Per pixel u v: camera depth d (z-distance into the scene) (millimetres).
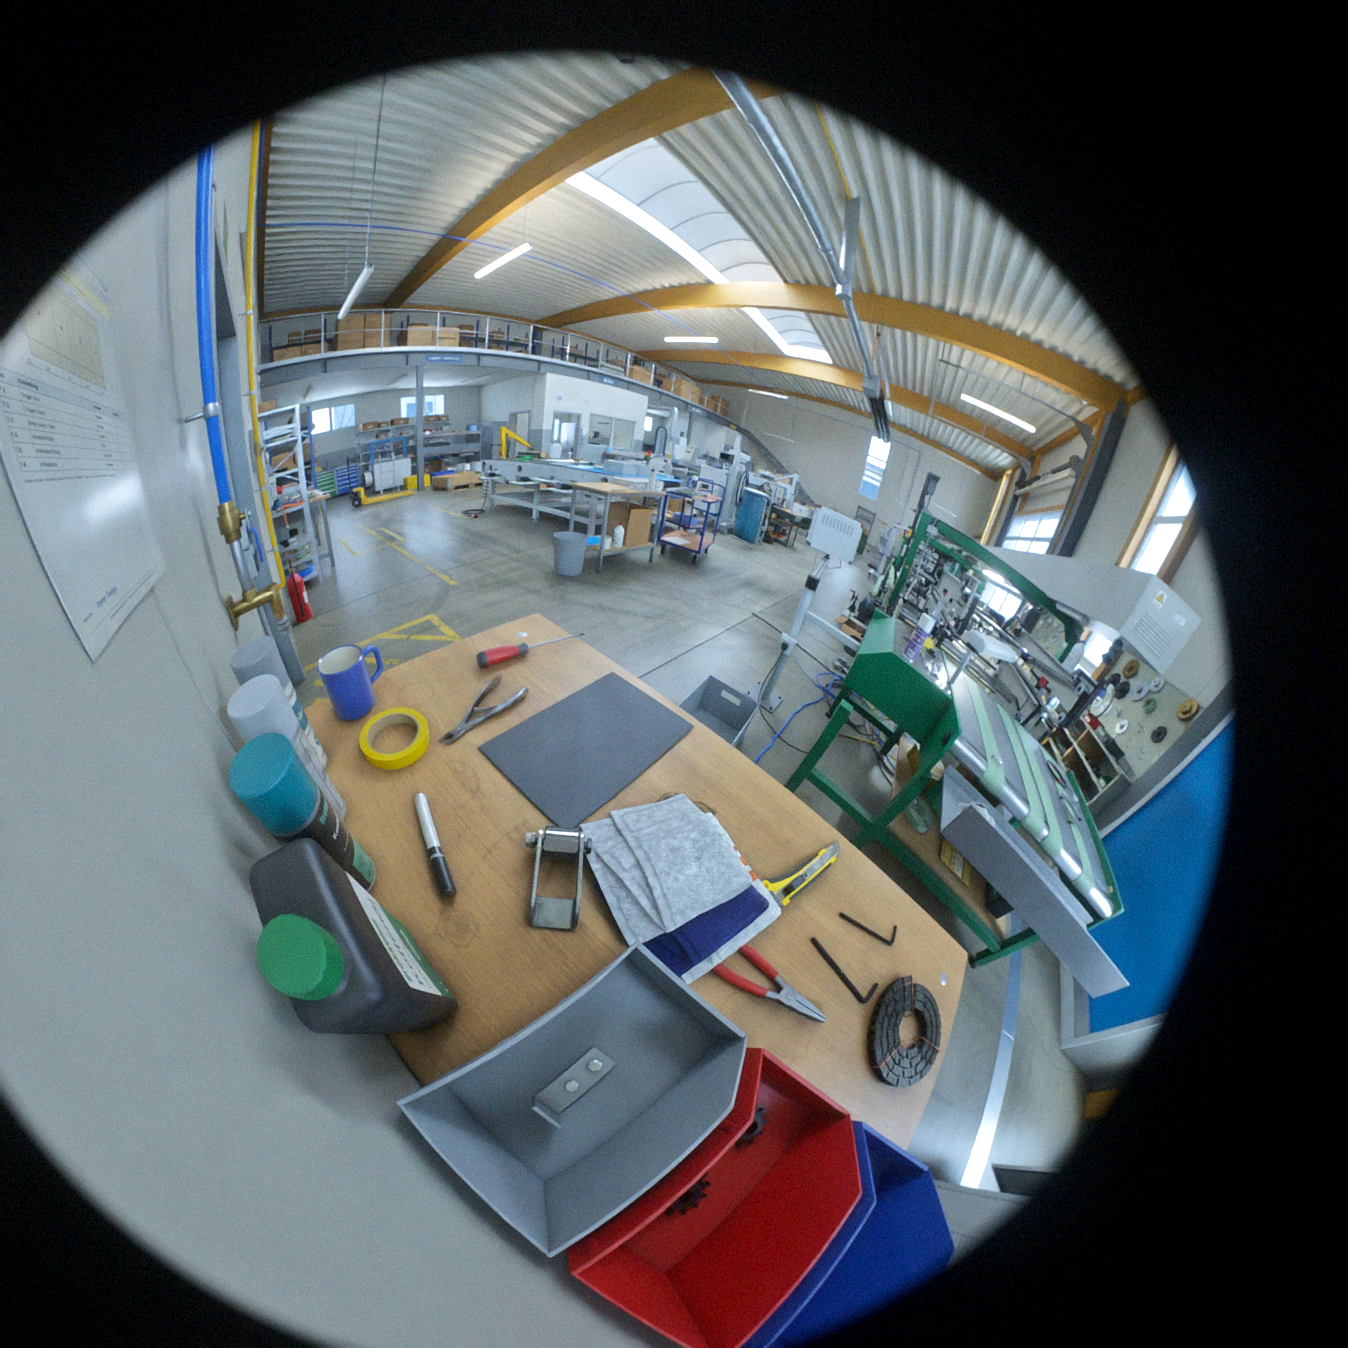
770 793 477
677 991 259
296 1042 115
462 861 388
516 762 492
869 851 1266
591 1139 166
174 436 178
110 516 85
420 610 2542
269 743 225
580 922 346
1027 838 1108
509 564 3254
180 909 97
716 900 316
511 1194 92
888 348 2891
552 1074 219
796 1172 90
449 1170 104
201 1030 59
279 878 150
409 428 8257
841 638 1479
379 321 3692
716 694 1816
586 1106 194
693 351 8517
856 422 8484
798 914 340
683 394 9832
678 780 490
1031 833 459
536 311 6543
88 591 72
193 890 118
